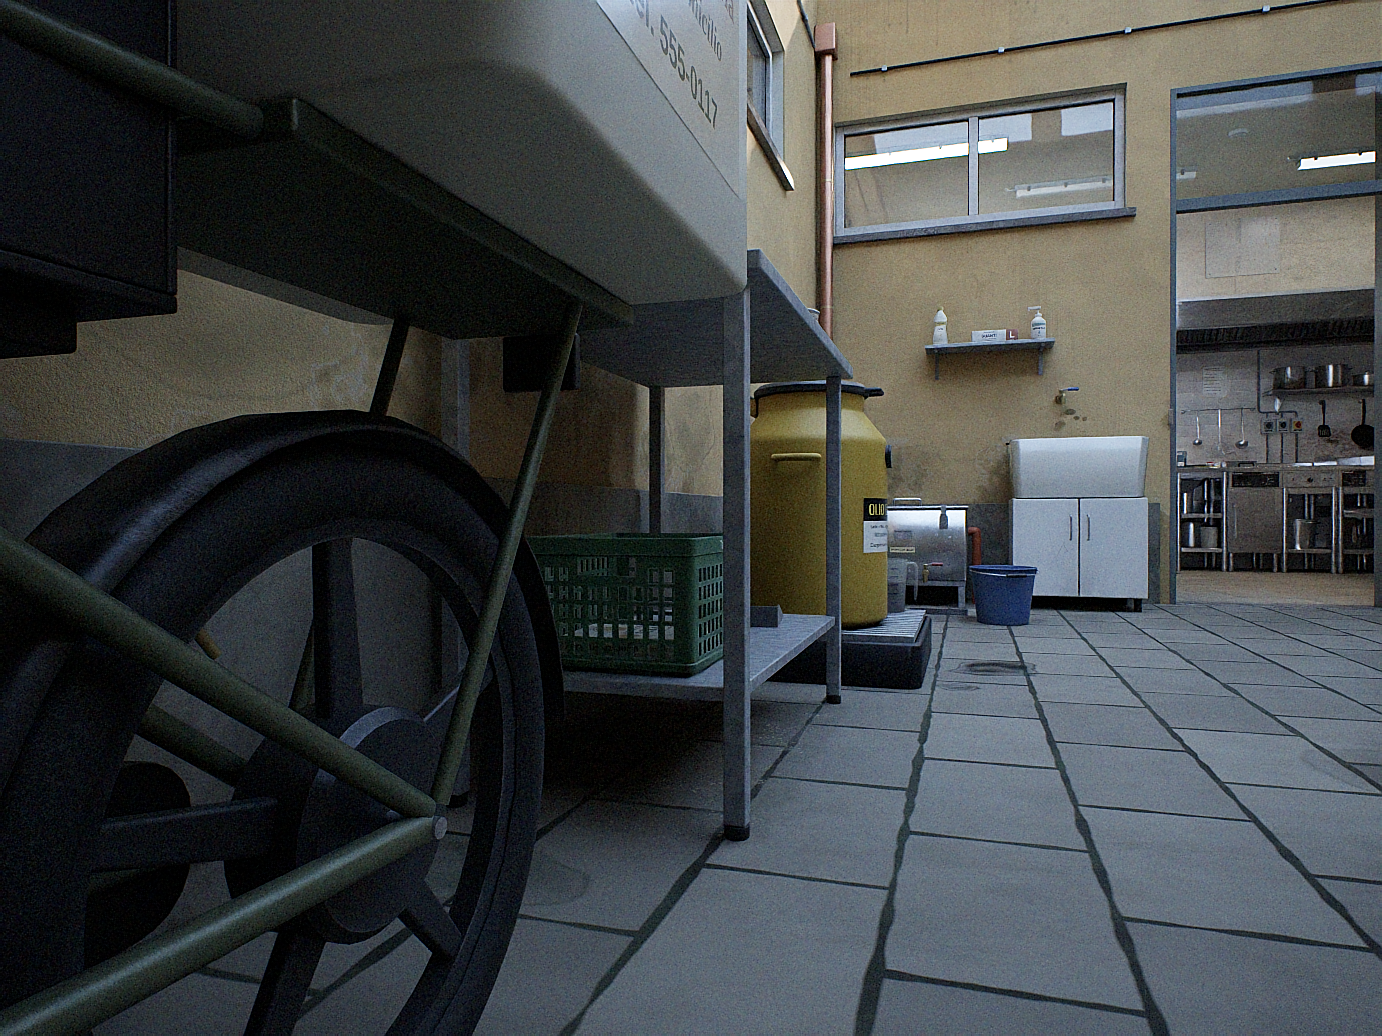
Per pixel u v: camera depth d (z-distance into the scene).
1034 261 4.867
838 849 1.233
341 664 0.570
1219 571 7.448
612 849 1.234
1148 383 4.693
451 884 1.117
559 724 1.894
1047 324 4.847
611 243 0.636
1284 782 1.542
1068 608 4.460
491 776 0.764
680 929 0.994
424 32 0.395
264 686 1.100
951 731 1.910
